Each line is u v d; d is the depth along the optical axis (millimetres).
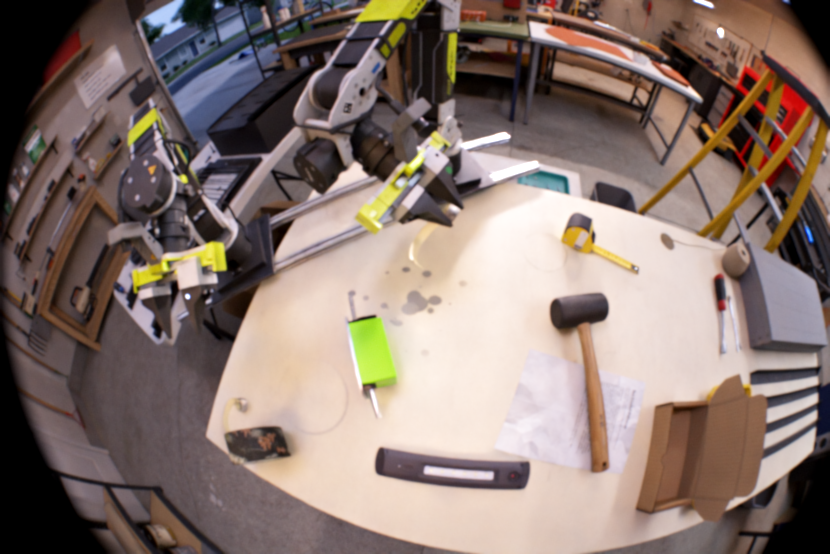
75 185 822
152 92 1417
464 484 330
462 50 1834
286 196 1678
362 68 258
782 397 259
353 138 322
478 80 2586
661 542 536
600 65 2142
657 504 245
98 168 1019
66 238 709
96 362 1041
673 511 238
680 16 2556
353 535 774
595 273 521
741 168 2048
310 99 280
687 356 407
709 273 499
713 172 1909
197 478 805
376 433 393
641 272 515
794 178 1082
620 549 598
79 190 833
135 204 167
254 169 800
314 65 935
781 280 363
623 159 1888
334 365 452
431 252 561
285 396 421
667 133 2208
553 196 628
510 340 465
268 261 536
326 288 529
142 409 950
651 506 235
